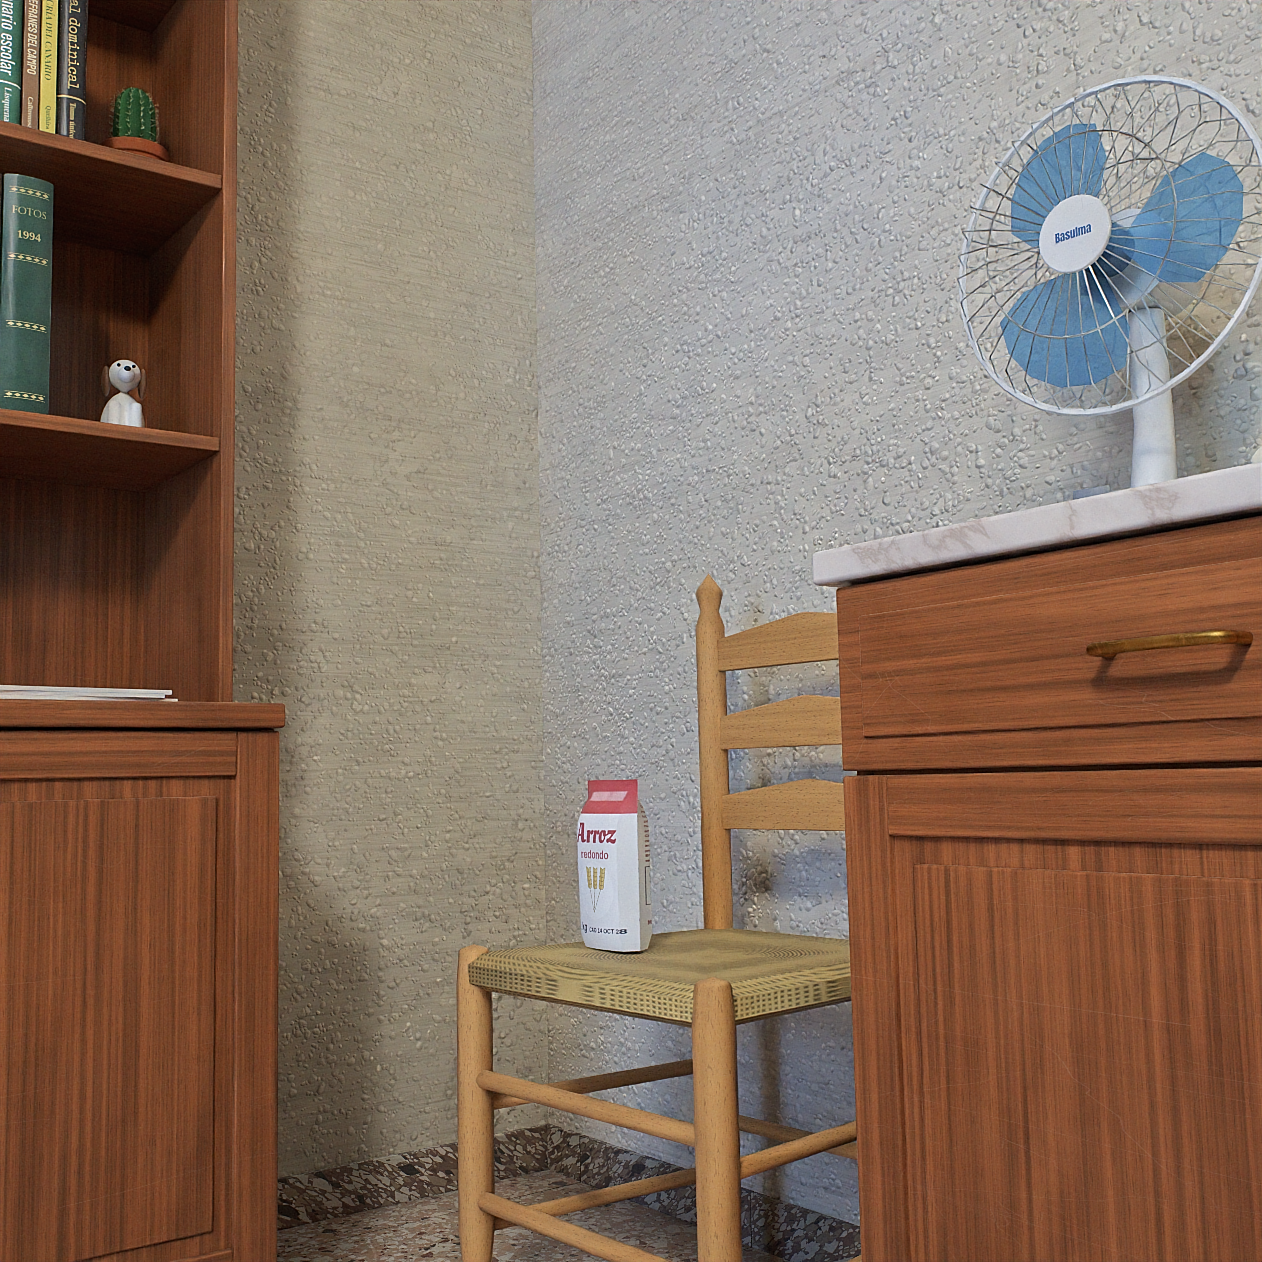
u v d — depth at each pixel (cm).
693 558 202.0
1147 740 95.3
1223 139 138.2
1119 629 97.0
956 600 109.2
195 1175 146.3
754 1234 183.8
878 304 174.8
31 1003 138.2
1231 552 91.1
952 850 109.3
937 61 168.8
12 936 137.7
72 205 178.9
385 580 216.6
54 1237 137.4
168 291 190.1
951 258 165.6
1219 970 90.6
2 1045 136.2
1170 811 93.7
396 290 222.9
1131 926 95.9
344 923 206.9
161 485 188.8
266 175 211.0
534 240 240.5
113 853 144.4
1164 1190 93.0
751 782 189.7
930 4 170.1
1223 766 93.1
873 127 176.9
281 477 207.7
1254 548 89.8
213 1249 147.2
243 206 208.2
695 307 204.2
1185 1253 91.6
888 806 114.0
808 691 181.7
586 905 157.4
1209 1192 90.5
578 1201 158.5
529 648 231.7
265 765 155.1
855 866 116.6
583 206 229.1
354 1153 204.4
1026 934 102.8
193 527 177.9
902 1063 112.4
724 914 173.5
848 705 118.1
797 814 165.0
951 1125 107.5
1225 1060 90.0
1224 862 91.2
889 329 173.1
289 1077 199.5
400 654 217.0
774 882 185.2
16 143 161.5
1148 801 95.1
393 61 226.7
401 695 216.4
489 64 238.3
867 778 116.0
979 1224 105.0
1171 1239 92.5
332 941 205.5
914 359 169.6
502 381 233.6
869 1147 113.9
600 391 222.8
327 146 217.8
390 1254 184.6
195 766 150.3
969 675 107.4
